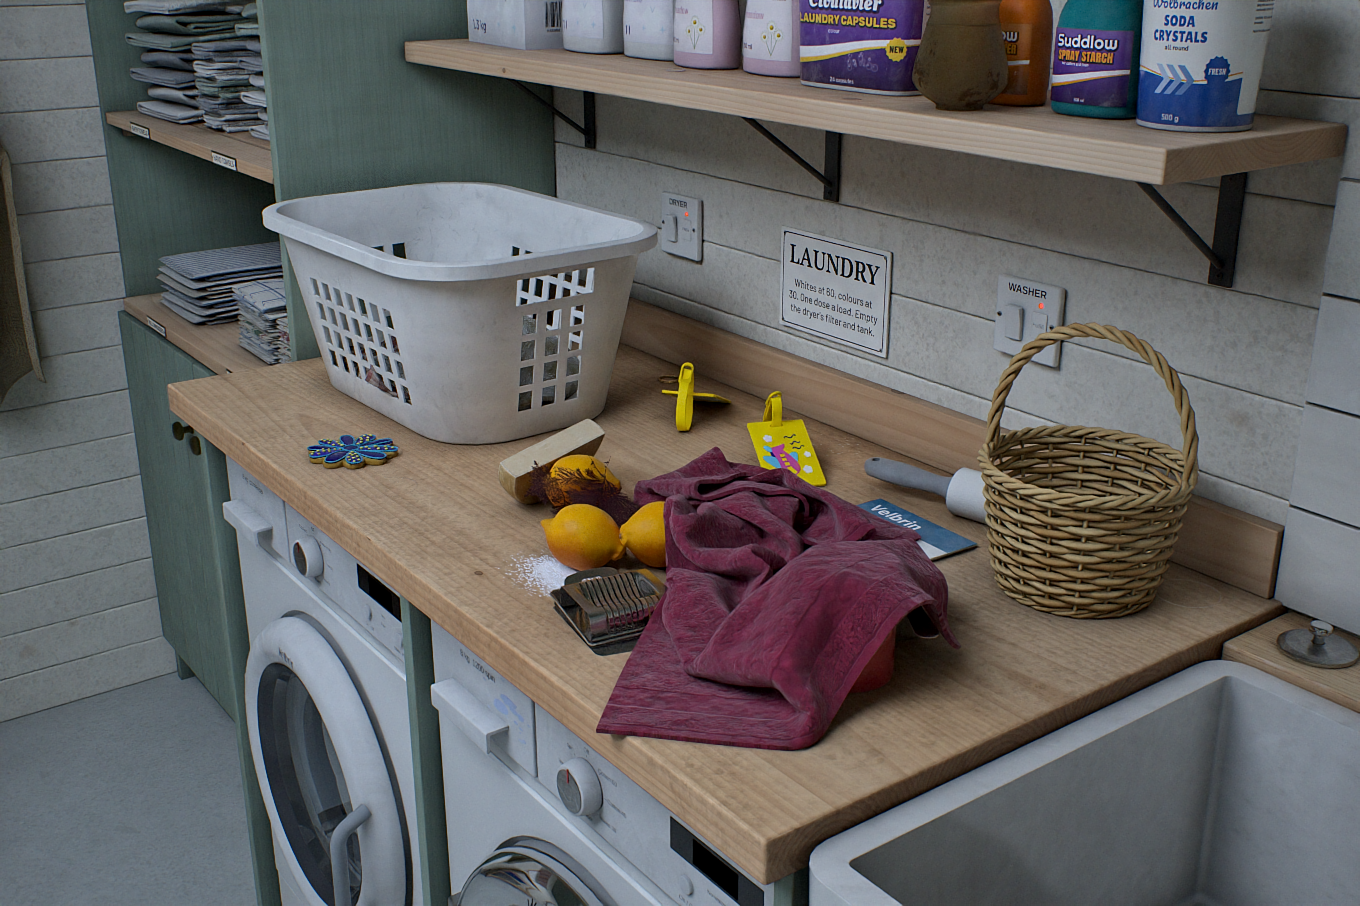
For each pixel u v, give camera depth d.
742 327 1.957
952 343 1.643
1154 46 1.157
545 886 1.360
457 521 1.526
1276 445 1.333
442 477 1.648
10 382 2.609
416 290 1.643
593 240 1.902
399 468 1.675
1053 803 1.145
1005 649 1.257
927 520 1.513
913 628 1.186
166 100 2.646
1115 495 1.420
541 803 1.414
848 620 1.148
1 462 2.754
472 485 1.624
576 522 1.380
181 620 2.869
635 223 1.827
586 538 1.376
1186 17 1.128
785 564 1.337
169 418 2.637
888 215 1.688
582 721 1.180
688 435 1.782
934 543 1.457
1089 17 1.217
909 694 1.184
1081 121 1.222
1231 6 1.115
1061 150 1.151
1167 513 1.277
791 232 1.824
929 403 1.679
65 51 2.621
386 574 1.465
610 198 2.157
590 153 2.176
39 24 2.583
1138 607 1.323
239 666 2.147
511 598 1.352
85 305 2.767
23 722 2.898
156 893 2.387
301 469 1.672
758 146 1.851
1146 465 1.395
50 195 2.674
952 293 1.627
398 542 1.475
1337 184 1.234
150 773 2.724
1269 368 1.322
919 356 1.691
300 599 1.887
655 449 1.735
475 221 2.104
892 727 1.135
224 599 2.102
